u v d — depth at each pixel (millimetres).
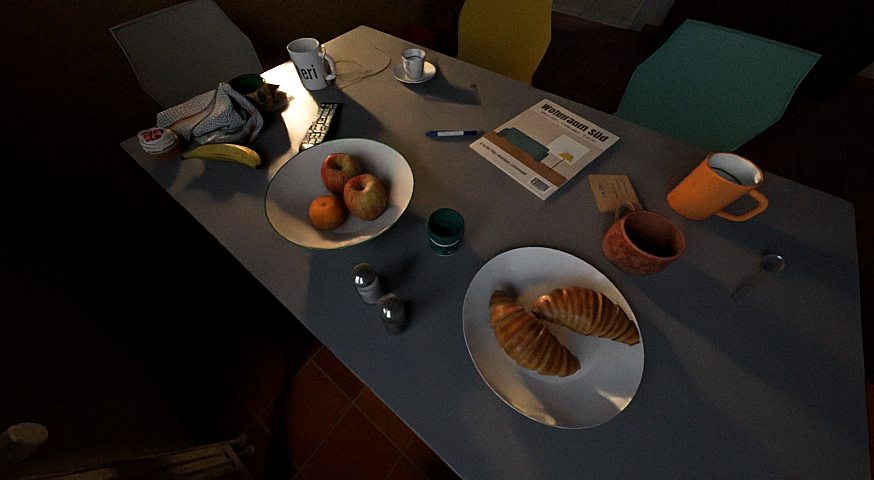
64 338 831
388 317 333
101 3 933
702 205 472
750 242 478
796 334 395
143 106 1143
